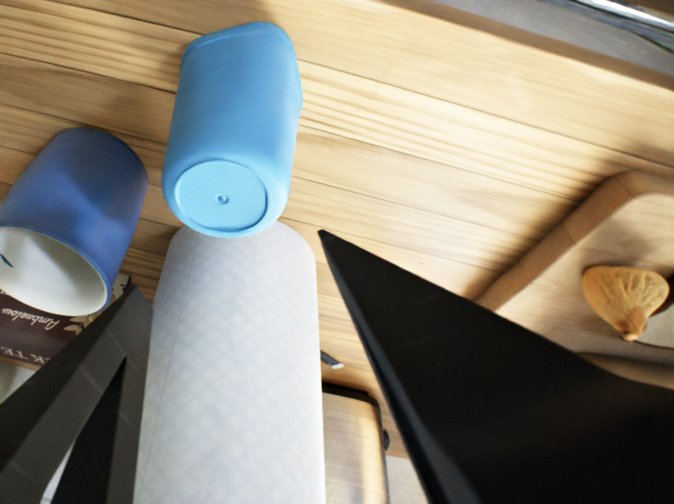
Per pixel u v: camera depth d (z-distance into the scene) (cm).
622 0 31.0
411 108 21.7
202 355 21.3
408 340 5.1
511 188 23.8
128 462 8.3
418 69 20.2
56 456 6.7
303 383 21.6
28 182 22.0
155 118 25.2
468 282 30.2
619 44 48.3
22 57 23.8
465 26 18.4
